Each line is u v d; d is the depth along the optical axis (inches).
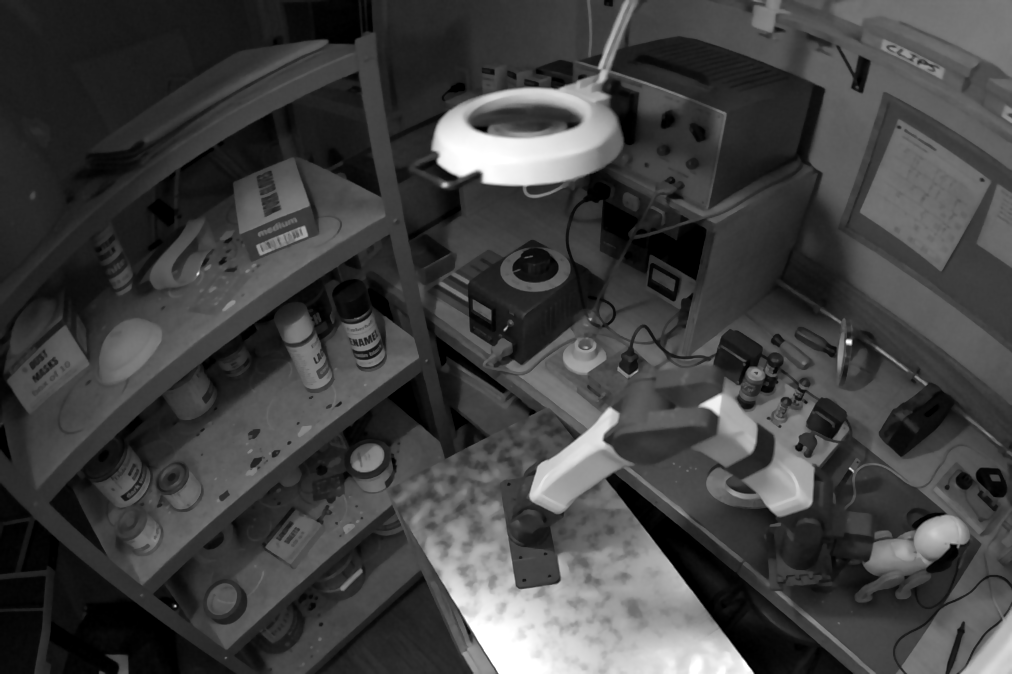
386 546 78.00
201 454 47.50
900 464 47.47
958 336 45.47
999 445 47.14
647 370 46.59
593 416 48.16
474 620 40.28
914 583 40.52
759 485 30.89
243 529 61.81
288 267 36.12
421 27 54.59
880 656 41.54
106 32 54.78
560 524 42.86
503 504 42.89
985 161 31.15
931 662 41.55
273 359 51.18
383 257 61.52
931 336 47.54
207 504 45.80
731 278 46.00
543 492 35.65
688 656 39.71
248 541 61.32
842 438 45.45
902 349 49.46
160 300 35.52
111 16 54.21
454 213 64.26
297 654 72.70
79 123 59.36
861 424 48.76
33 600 49.04
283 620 68.33
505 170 22.96
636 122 35.79
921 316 46.90
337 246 37.05
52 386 32.35
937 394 45.44
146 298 35.72
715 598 71.73
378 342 48.67
